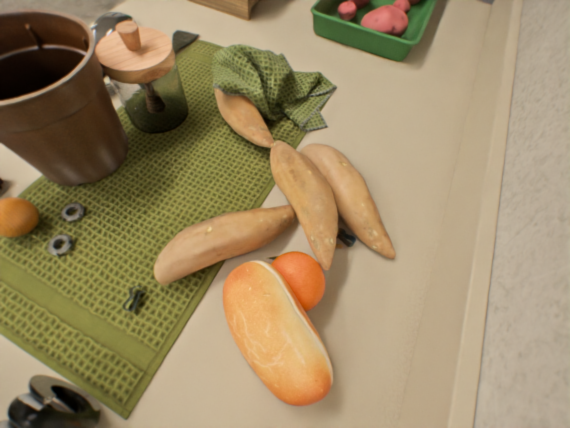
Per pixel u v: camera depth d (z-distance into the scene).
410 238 0.395
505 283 0.259
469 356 0.244
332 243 0.321
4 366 0.298
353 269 0.369
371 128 0.495
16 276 0.341
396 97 0.538
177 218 0.389
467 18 0.692
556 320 0.194
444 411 0.231
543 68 0.366
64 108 0.301
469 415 0.223
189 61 0.554
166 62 0.383
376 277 0.366
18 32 0.348
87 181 0.400
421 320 0.340
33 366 0.300
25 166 0.420
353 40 0.591
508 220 0.296
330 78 0.555
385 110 0.519
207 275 0.354
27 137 0.309
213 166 0.435
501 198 0.327
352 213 0.366
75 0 2.256
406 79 0.566
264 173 0.434
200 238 0.317
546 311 0.205
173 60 0.398
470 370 0.239
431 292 0.347
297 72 0.526
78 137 0.339
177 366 0.307
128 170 0.423
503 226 0.300
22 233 0.348
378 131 0.492
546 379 0.183
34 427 0.222
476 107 0.489
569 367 0.172
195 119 0.480
